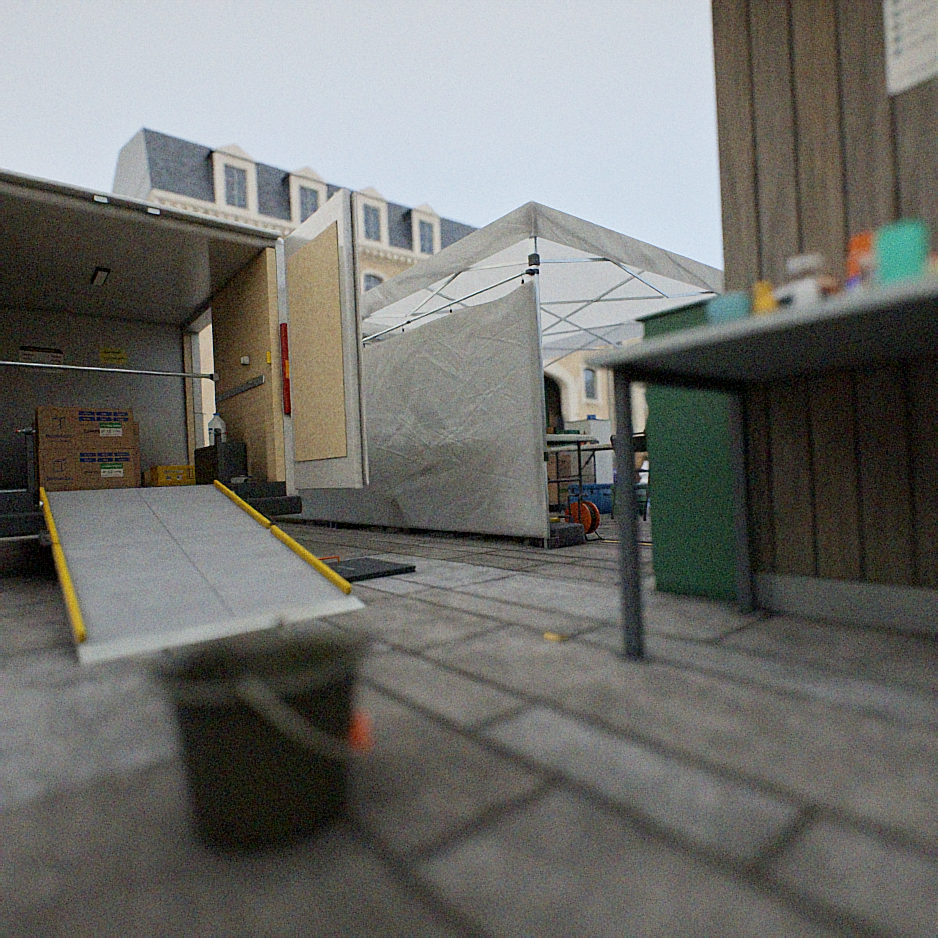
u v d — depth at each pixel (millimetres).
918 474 1575
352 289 3178
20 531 2931
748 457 1885
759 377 1819
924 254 990
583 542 3845
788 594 1848
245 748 752
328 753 813
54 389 4990
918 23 1540
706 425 2100
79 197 3218
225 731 748
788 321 1112
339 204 3186
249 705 745
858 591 1697
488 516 4032
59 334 5024
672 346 1303
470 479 4182
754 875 702
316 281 3428
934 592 1558
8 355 4802
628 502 1480
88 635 1810
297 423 3712
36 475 4554
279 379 3894
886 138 1606
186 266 4141
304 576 2449
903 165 1579
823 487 1758
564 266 6157
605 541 3853
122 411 4622
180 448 5598
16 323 4842
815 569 1787
